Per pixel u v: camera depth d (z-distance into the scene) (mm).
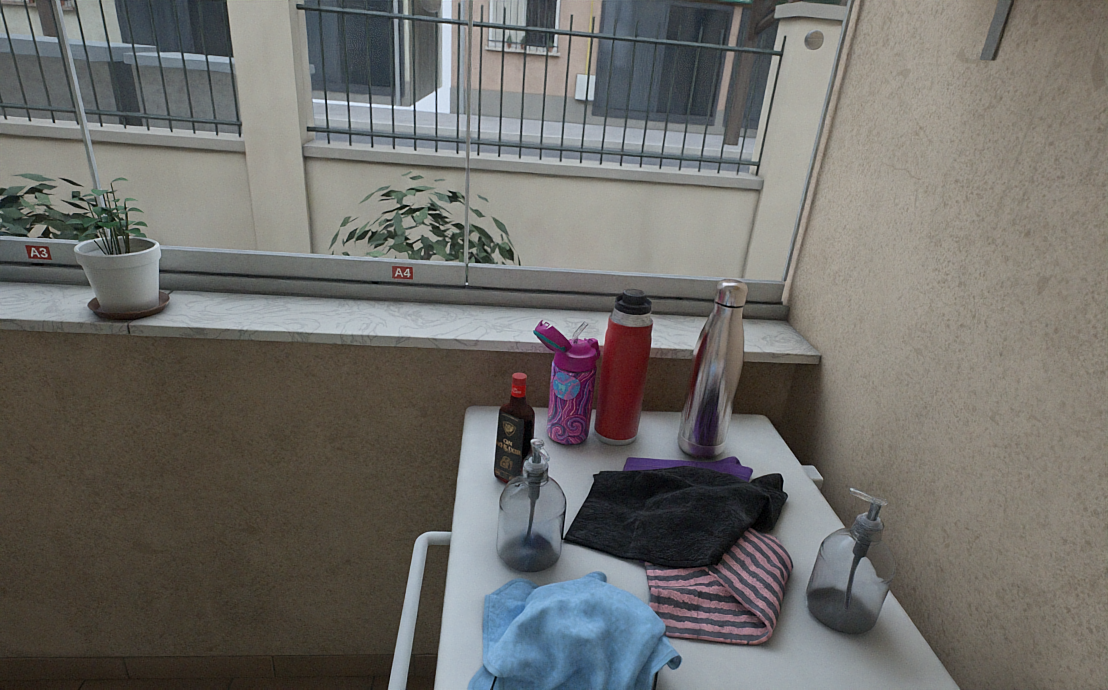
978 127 855
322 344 1235
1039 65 761
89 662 1532
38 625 1478
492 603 754
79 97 1120
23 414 1248
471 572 815
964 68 885
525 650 676
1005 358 794
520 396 926
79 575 1426
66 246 1216
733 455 1114
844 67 1198
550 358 1288
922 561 929
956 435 872
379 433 1331
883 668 735
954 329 884
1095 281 679
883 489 1028
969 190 866
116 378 1231
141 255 1081
